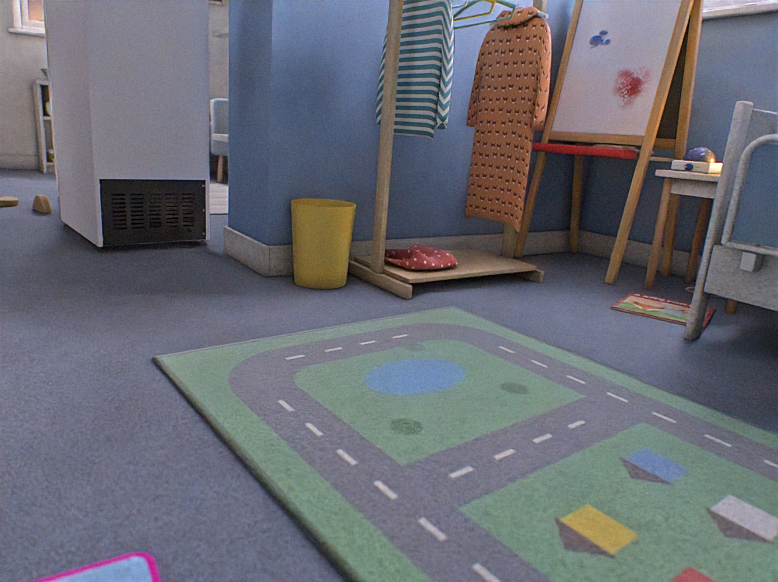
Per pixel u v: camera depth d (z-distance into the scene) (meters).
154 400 0.946
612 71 2.034
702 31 2.085
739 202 1.412
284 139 1.691
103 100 1.779
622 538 0.687
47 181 3.623
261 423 0.888
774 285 1.286
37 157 4.237
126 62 1.794
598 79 2.078
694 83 2.124
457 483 0.772
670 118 2.032
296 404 0.957
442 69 1.528
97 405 0.916
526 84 1.789
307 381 1.046
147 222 1.968
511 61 1.828
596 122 2.073
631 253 2.377
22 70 4.065
